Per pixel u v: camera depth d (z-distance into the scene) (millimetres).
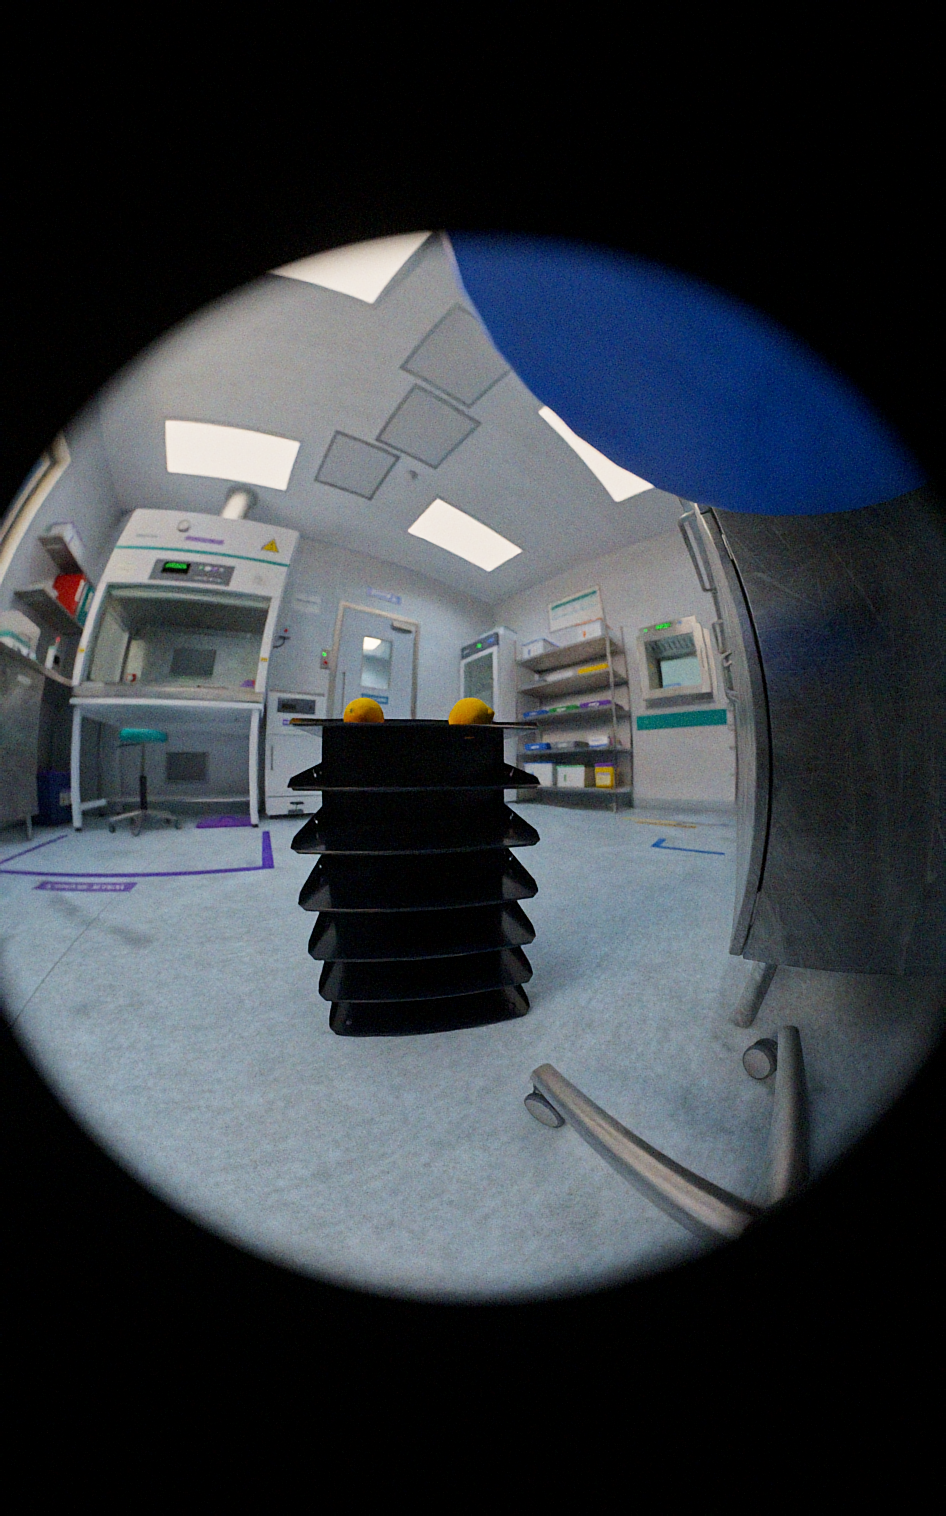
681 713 2123
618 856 1083
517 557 2779
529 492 1823
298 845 280
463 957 384
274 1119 111
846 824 147
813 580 150
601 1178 76
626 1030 268
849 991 135
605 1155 75
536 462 1487
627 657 2492
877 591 88
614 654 2572
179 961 286
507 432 1220
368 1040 264
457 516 2131
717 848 1014
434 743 482
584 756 2891
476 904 308
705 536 291
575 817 2080
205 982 270
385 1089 191
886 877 99
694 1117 109
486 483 1740
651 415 66
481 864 449
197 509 1218
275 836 1309
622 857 1065
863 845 128
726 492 99
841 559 113
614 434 86
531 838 347
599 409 72
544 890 806
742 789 520
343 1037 260
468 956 387
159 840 891
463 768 493
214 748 1763
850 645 133
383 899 307
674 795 2190
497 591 3511
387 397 861
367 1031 274
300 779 311
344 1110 151
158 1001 182
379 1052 247
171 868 649
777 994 222
